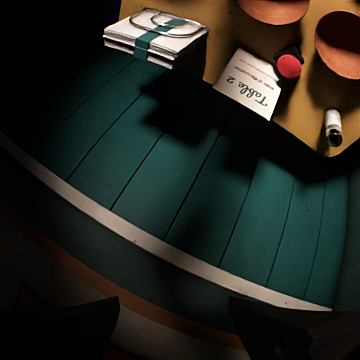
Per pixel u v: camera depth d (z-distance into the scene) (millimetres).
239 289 499
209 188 622
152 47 302
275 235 599
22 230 451
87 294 432
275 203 648
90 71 745
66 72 722
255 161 704
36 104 624
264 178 681
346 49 247
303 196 687
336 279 567
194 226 562
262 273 538
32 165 520
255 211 620
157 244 513
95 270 465
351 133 375
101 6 1025
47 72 705
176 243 532
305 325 53
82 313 72
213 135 714
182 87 793
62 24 920
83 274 452
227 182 644
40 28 882
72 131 608
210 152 681
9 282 374
